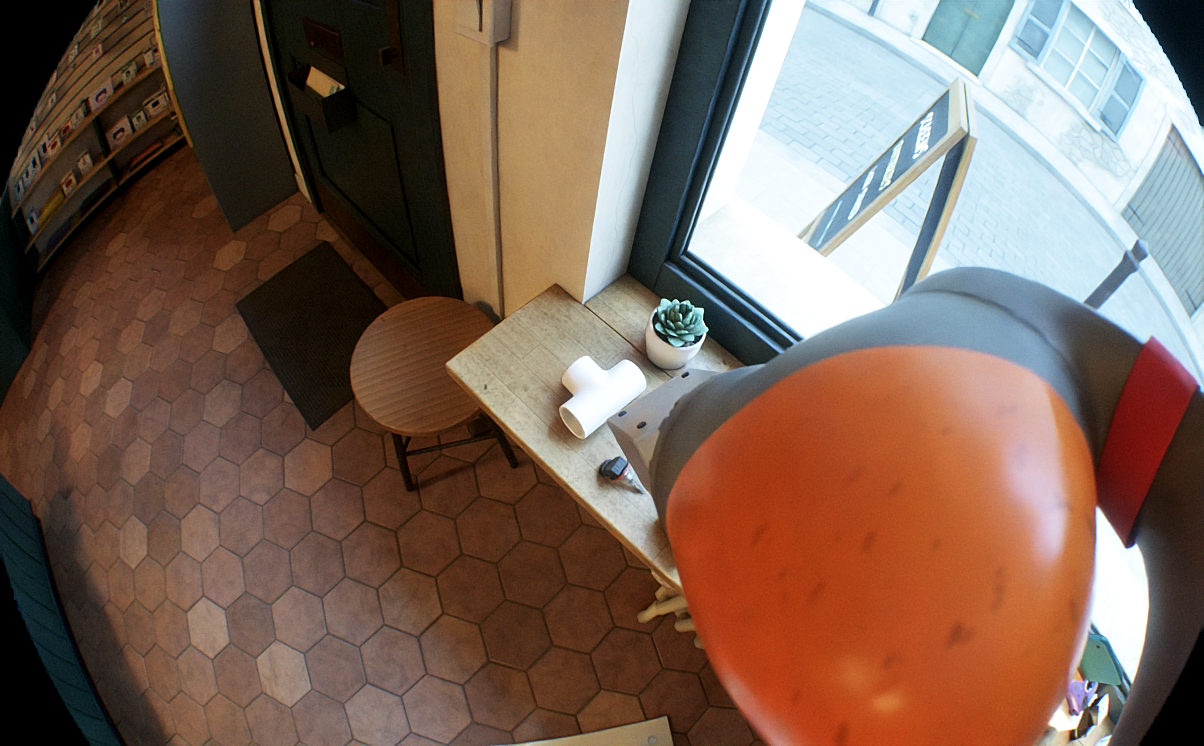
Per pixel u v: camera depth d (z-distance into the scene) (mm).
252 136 1370
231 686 831
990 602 59
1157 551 67
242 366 1297
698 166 605
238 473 1131
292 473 1166
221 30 959
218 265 1481
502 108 599
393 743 872
